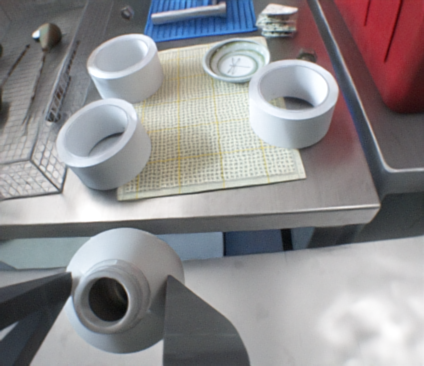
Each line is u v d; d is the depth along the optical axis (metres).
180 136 0.389
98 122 0.386
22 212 0.361
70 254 1.338
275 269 0.380
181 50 0.491
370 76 0.442
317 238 0.401
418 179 0.337
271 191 0.335
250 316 0.354
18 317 0.100
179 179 0.354
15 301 0.099
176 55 0.485
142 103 0.432
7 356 0.100
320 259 0.379
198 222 0.336
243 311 0.358
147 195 0.349
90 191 0.365
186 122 0.401
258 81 0.355
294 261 0.382
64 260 1.325
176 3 0.582
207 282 0.382
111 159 0.322
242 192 0.339
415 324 0.324
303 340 0.332
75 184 0.374
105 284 0.223
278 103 0.400
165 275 0.142
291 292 0.363
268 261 0.387
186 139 0.385
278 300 0.360
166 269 0.144
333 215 0.323
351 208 0.313
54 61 0.532
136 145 0.342
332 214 0.321
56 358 0.351
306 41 0.471
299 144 0.350
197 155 0.369
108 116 0.382
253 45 0.443
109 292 0.226
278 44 0.475
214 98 0.419
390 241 0.379
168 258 0.149
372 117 0.399
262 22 0.492
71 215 0.350
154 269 0.139
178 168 0.362
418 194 0.671
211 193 0.343
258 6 0.545
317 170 0.342
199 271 0.391
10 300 0.096
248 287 0.373
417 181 0.341
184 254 0.932
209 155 0.367
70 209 0.355
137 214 0.340
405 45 0.325
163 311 0.138
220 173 0.351
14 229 0.359
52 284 0.121
